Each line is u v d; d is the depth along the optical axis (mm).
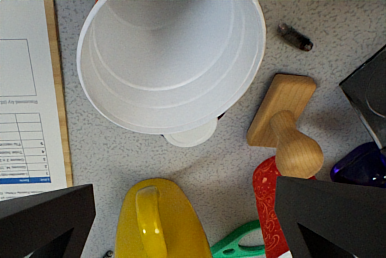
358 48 298
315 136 364
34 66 290
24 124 330
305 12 274
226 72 199
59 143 349
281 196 111
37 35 272
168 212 353
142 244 337
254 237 489
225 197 425
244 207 441
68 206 106
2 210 84
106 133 348
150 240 305
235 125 349
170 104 214
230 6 187
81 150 361
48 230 94
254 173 394
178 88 218
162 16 248
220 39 205
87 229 120
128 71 220
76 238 111
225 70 200
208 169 390
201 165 385
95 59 195
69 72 300
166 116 212
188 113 210
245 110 337
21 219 82
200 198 424
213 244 496
